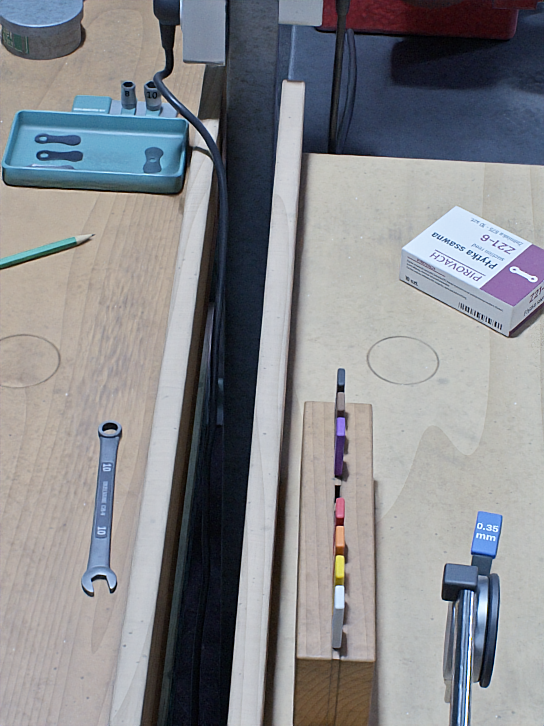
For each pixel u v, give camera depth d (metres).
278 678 1.025
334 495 1.047
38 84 1.550
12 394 1.255
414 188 1.385
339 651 0.959
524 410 1.200
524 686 1.026
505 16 1.603
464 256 1.275
